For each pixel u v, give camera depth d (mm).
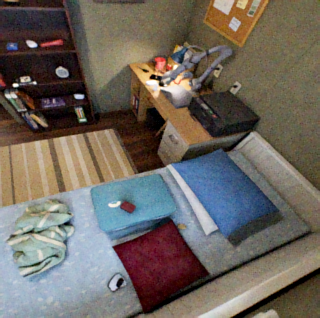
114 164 1981
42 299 892
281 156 1336
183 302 887
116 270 996
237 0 1246
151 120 2182
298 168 1272
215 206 1052
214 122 1307
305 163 1218
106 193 1094
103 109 2411
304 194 1256
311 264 825
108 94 2206
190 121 1474
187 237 1139
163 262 942
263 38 1187
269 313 645
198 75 1876
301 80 1077
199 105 1389
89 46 1634
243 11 1235
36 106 1844
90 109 2139
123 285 942
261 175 1535
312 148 1149
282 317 644
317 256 849
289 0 999
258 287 750
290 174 1298
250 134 1471
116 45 1703
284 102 1206
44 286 922
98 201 1061
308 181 1227
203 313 686
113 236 1095
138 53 1847
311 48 985
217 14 1422
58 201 1167
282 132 1287
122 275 986
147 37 1728
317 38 947
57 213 1042
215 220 1047
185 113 1527
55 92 1936
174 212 1128
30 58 1559
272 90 1249
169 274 910
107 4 1397
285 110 1217
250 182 1170
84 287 938
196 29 1685
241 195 1085
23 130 2124
